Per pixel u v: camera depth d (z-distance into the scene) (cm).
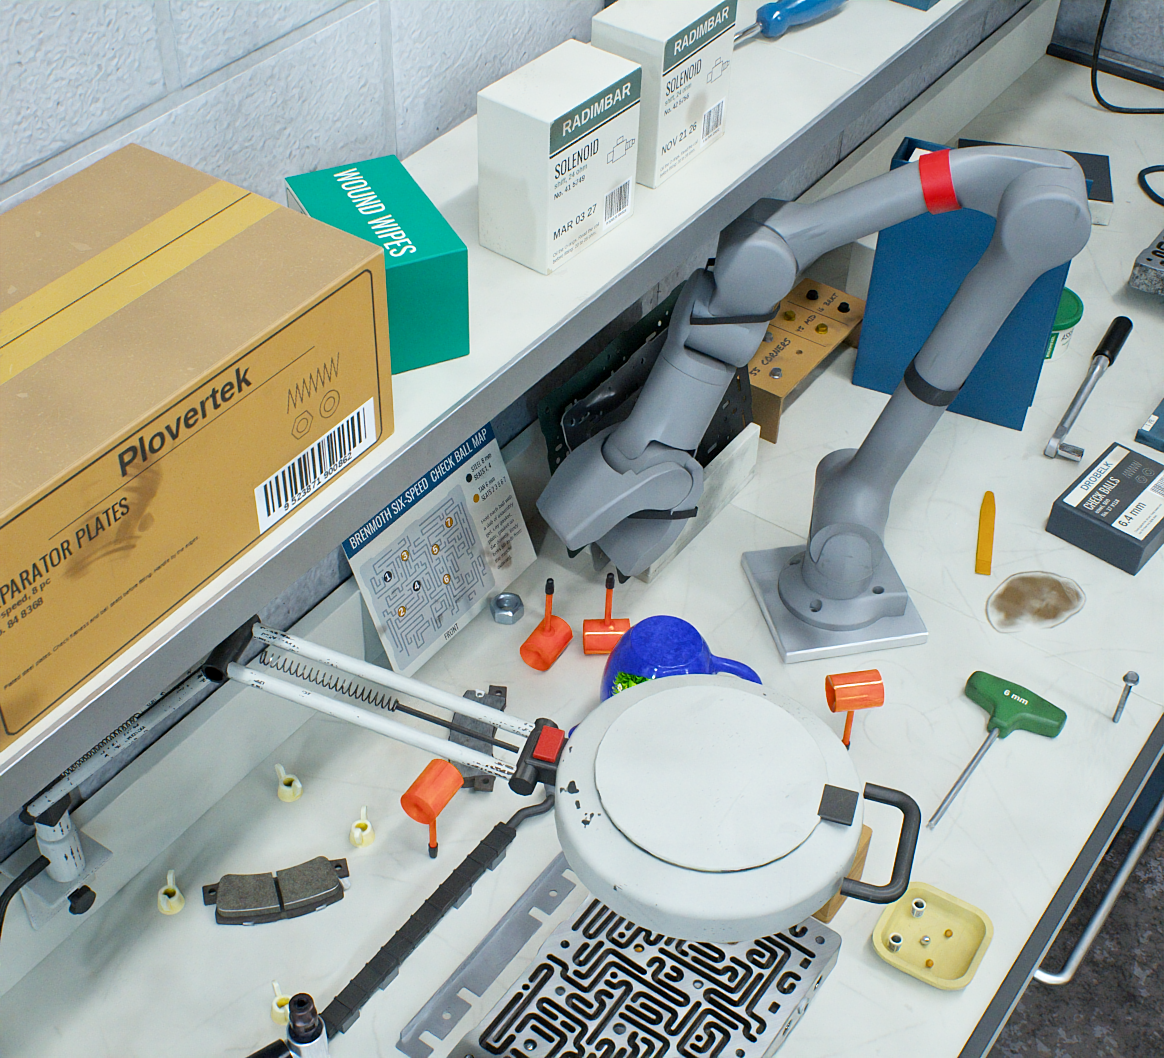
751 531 167.6
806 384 185.6
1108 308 198.2
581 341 109.7
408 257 98.4
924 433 142.9
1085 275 203.2
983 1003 128.9
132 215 91.8
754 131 126.5
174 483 83.2
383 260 90.6
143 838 133.9
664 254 114.5
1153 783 237.7
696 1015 120.0
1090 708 151.5
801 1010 121.9
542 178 106.7
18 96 95.2
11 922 123.9
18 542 75.3
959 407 181.8
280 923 132.3
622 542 149.5
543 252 110.4
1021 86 238.2
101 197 93.1
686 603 159.9
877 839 140.0
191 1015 126.2
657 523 147.4
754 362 177.7
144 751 133.0
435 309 101.2
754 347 137.9
